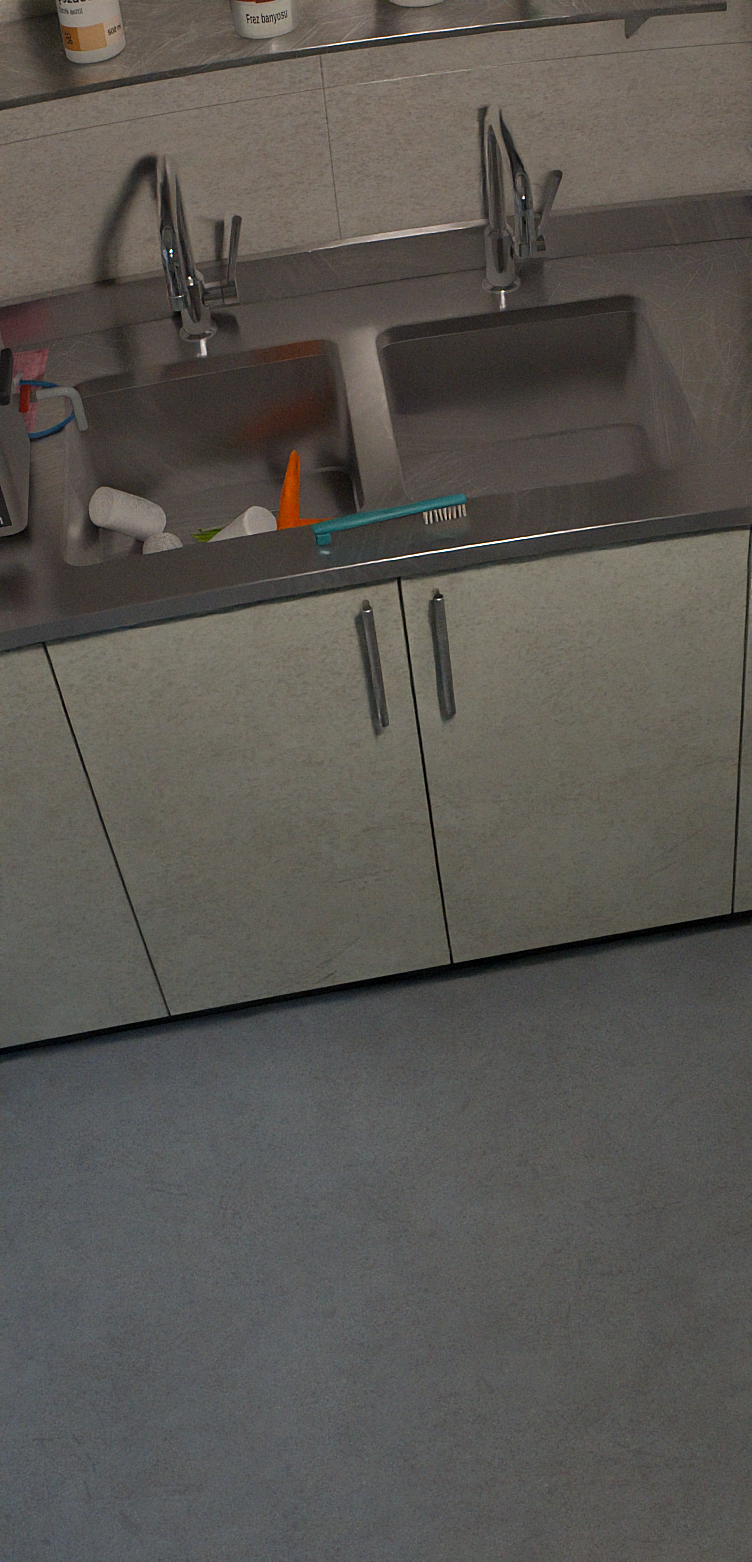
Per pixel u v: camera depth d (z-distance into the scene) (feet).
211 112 6.923
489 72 7.107
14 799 7.253
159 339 7.516
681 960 9.325
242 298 7.637
